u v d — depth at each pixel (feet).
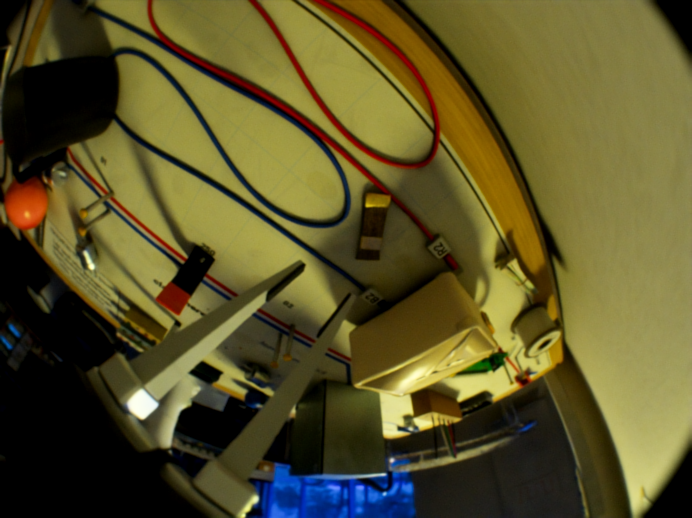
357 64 0.407
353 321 0.847
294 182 0.562
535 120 0.372
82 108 0.271
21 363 1.890
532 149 0.475
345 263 0.699
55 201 0.534
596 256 0.424
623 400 0.394
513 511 2.504
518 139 0.510
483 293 0.778
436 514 3.861
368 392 1.150
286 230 0.637
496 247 0.664
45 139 0.206
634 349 0.305
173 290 0.512
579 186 0.361
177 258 0.695
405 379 0.684
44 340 2.257
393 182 0.561
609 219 0.298
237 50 0.376
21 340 1.973
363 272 0.717
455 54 0.440
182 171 0.532
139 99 0.404
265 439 0.183
